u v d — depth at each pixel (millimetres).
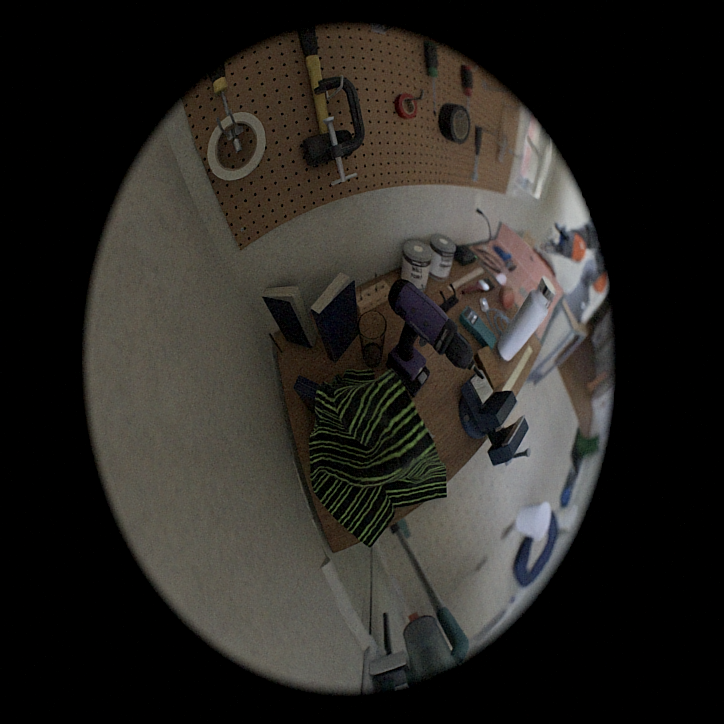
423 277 516
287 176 262
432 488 304
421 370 406
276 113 150
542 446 802
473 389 334
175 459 90
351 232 457
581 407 661
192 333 174
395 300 294
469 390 345
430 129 244
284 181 267
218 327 255
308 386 352
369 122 221
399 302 289
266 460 273
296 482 353
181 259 159
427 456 217
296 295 390
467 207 514
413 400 418
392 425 230
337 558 317
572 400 777
